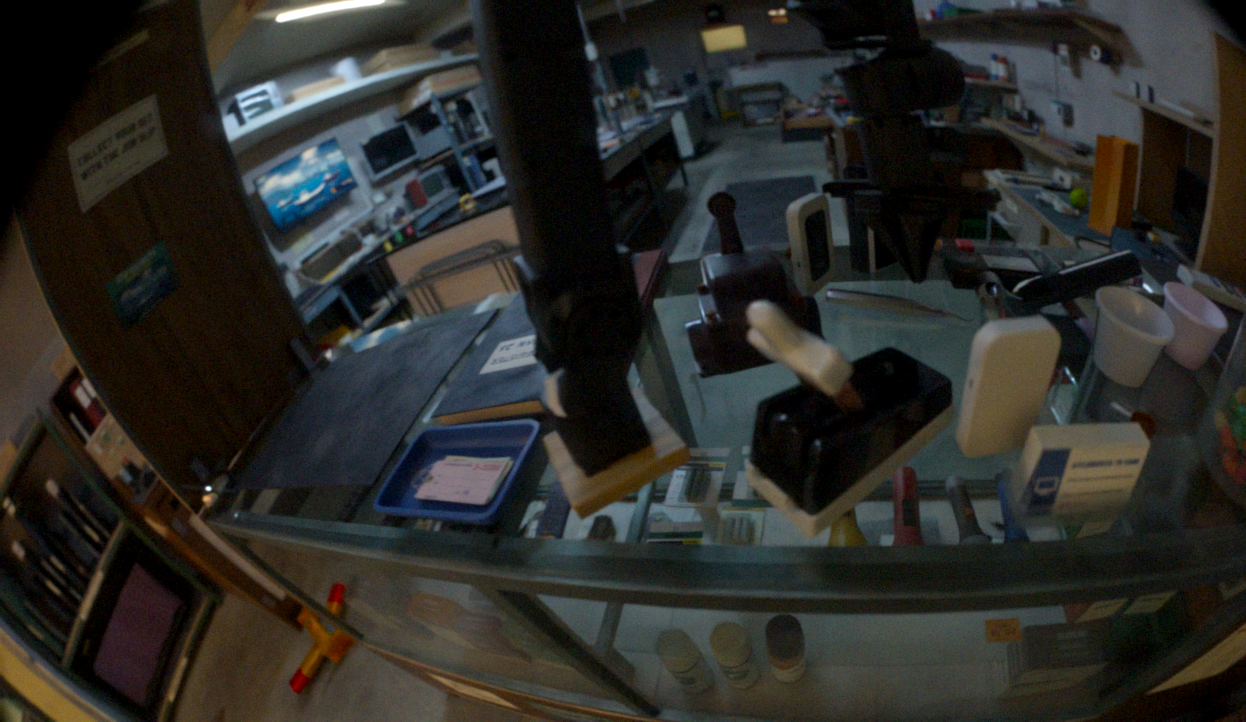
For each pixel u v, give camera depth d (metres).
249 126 1.558
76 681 0.697
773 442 0.273
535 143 0.188
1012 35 1.066
